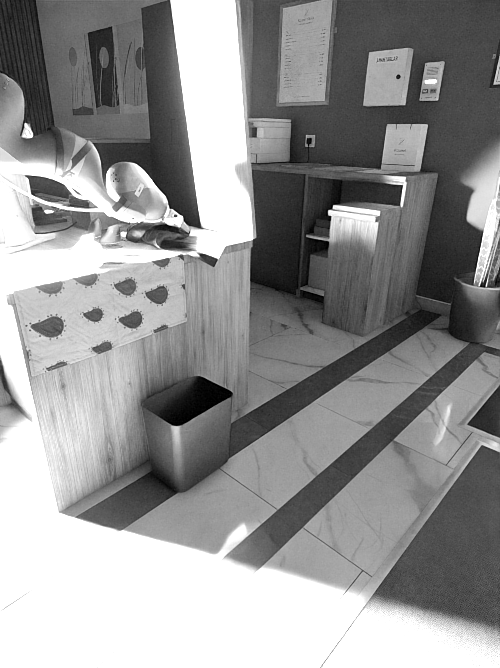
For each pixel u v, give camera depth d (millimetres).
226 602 1141
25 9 5271
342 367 2297
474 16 2384
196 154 1696
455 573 1220
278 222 3152
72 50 5079
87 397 1347
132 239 1571
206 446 1485
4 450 1670
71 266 1310
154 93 3658
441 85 2590
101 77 4847
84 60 4974
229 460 1635
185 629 1077
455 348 2519
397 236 2590
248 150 1524
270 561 1251
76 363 1284
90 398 1356
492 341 2611
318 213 3101
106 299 1287
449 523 1378
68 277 1201
